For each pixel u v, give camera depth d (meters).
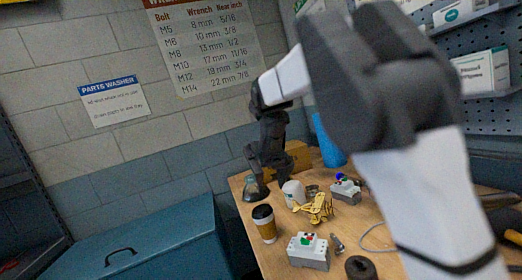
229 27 1.233
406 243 0.165
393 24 0.161
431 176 0.135
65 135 1.057
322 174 0.934
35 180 1.015
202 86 1.223
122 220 1.173
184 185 1.251
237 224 1.374
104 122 1.096
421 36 0.159
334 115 0.164
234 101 1.287
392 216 0.169
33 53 0.989
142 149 1.166
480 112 0.508
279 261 0.505
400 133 0.130
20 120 1.000
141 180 1.180
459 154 0.143
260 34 1.291
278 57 1.339
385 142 0.140
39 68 1.001
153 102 1.158
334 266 0.447
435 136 0.140
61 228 1.067
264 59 1.314
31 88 1.000
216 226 0.864
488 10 0.383
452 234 0.135
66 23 1.013
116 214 1.161
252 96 0.398
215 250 0.811
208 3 1.187
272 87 0.319
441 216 0.135
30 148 1.022
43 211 1.063
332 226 0.574
